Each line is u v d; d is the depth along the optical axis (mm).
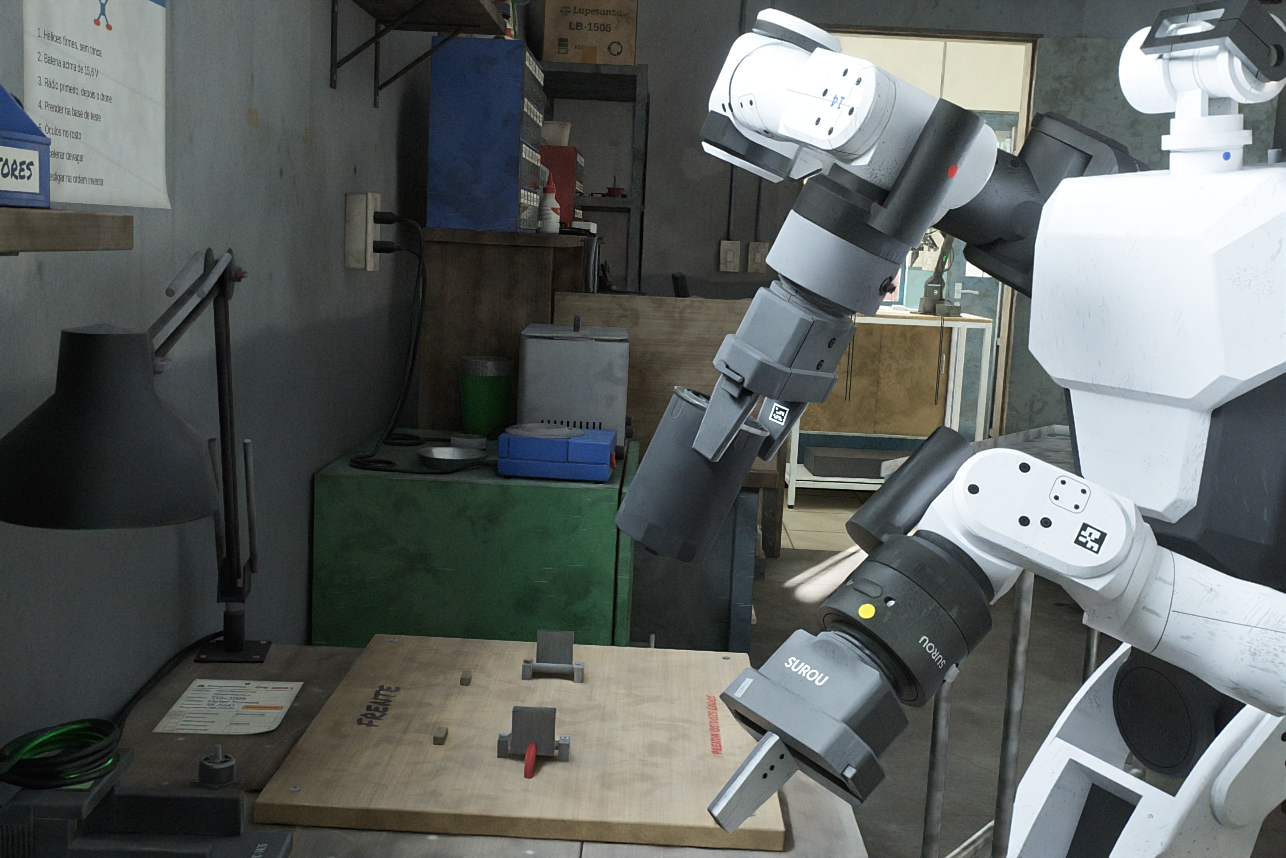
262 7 1621
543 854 1020
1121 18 5301
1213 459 1003
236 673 1392
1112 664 1186
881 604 843
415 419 2816
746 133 1165
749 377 962
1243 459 994
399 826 1045
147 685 1324
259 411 1694
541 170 2961
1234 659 840
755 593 5033
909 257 8802
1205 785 1042
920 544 861
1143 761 1139
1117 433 1075
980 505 852
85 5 1132
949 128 906
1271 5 5286
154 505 853
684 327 2453
